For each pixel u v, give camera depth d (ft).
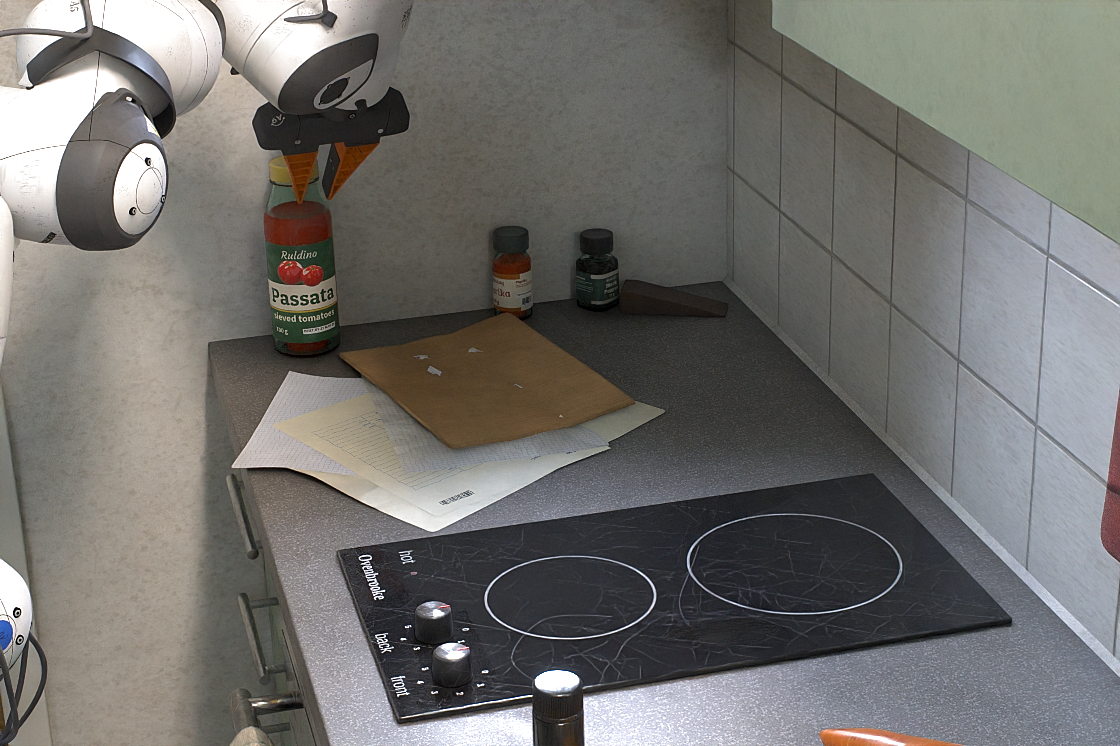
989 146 3.294
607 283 7.734
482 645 5.485
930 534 5.997
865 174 6.564
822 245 7.008
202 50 5.356
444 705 5.214
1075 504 5.445
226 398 7.122
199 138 7.332
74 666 7.961
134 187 4.879
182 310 7.549
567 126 7.669
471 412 6.883
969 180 5.829
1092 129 2.964
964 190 5.869
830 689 5.269
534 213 7.762
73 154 4.826
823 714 5.161
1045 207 5.404
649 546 5.979
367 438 6.761
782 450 6.602
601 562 5.896
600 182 7.784
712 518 6.132
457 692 5.270
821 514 6.135
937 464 6.293
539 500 6.320
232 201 7.447
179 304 7.538
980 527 6.036
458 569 5.882
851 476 6.367
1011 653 5.406
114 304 7.475
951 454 6.182
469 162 7.623
